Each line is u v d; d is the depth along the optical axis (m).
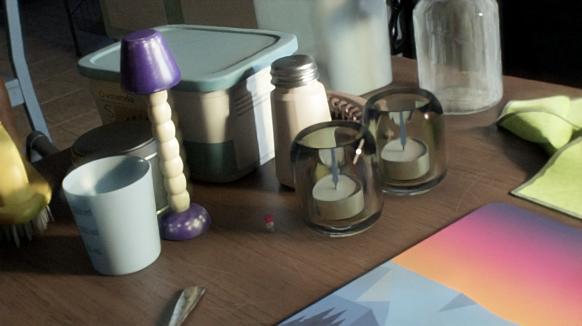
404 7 3.390
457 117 0.813
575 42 3.247
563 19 3.527
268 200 0.713
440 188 0.687
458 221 0.627
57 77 3.846
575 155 0.677
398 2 2.768
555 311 0.513
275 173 0.759
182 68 0.749
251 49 0.770
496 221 0.619
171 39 0.842
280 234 0.657
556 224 0.603
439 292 0.549
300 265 0.611
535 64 2.945
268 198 0.716
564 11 3.625
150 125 0.735
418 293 0.551
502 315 0.517
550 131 0.716
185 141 0.752
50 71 3.954
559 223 0.604
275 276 0.602
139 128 0.732
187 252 0.652
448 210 0.652
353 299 0.556
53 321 0.592
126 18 3.507
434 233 0.624
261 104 0.757
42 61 4.136
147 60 0.617
